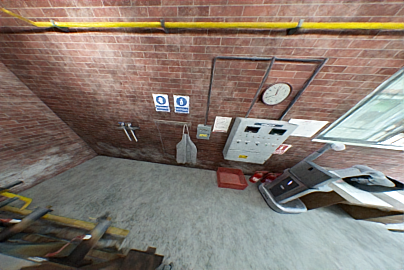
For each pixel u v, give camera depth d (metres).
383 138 1.055
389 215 0.981
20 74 1.040
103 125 1.403
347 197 0.898
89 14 0.667
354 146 1.077
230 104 0.951
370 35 0.568
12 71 1.029
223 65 0.754
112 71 0.894
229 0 0.553
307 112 0.904
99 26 0.660
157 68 0.829
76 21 0.699
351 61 0.648
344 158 1.210
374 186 0.908
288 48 0.647
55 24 0.677
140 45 0.741
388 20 0.528
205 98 0.944
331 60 0.658
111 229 0.692
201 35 0.662
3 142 1.057
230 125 1.112
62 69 0.943
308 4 0.528
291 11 0.550
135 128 1.285
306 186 0.853
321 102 0.833
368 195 0.935
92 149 1.916
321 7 0.529
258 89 0.789
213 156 1.542
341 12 0.531
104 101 1.125
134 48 0.758
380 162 1.176
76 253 0.466
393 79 0.736
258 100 0.891
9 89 1.039
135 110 1.151
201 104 0.991
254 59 0.689
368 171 0.715
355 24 0.513
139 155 1.828
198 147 1.445
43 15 0.702
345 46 0.609
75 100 1.172
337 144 0.799
